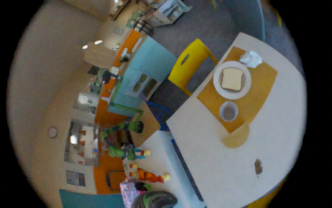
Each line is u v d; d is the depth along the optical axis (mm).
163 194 333
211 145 321
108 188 1257
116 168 1850
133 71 1480
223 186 189
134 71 1487
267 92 157
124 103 1889
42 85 883
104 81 621
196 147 375
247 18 249
